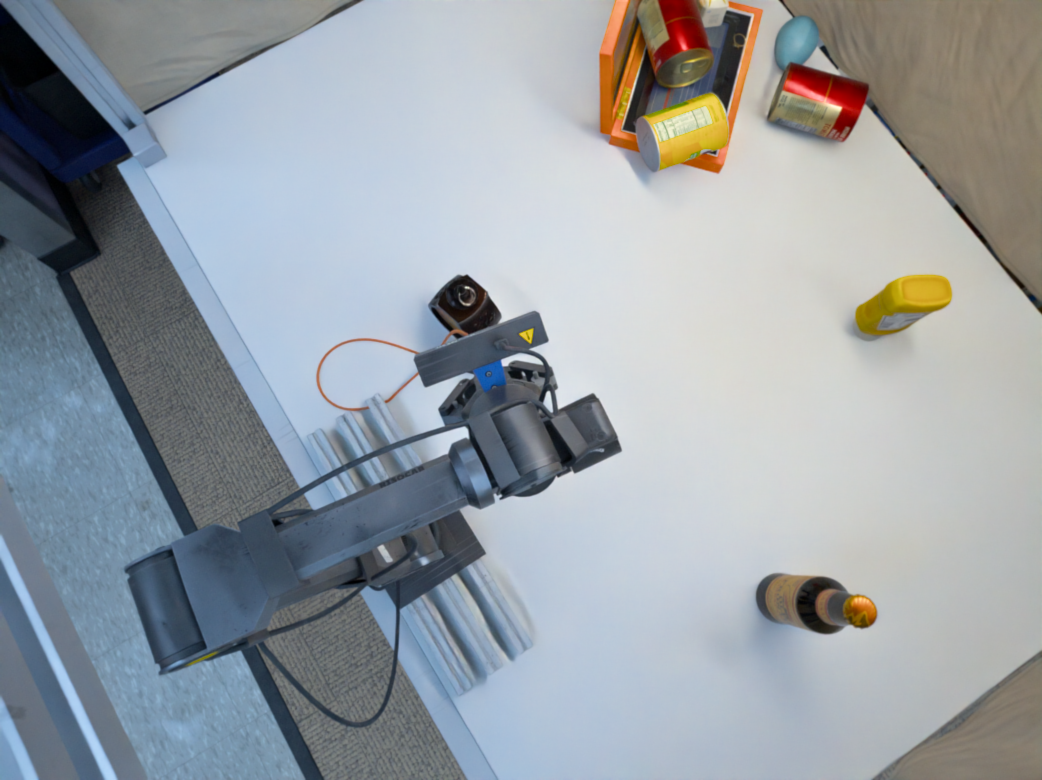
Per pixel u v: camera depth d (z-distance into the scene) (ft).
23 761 0.491
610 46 2.929
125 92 3.307
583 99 3.564
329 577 2.221
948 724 5.442
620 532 3.099
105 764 0.566
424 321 3.304
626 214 3.428
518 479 1.784
